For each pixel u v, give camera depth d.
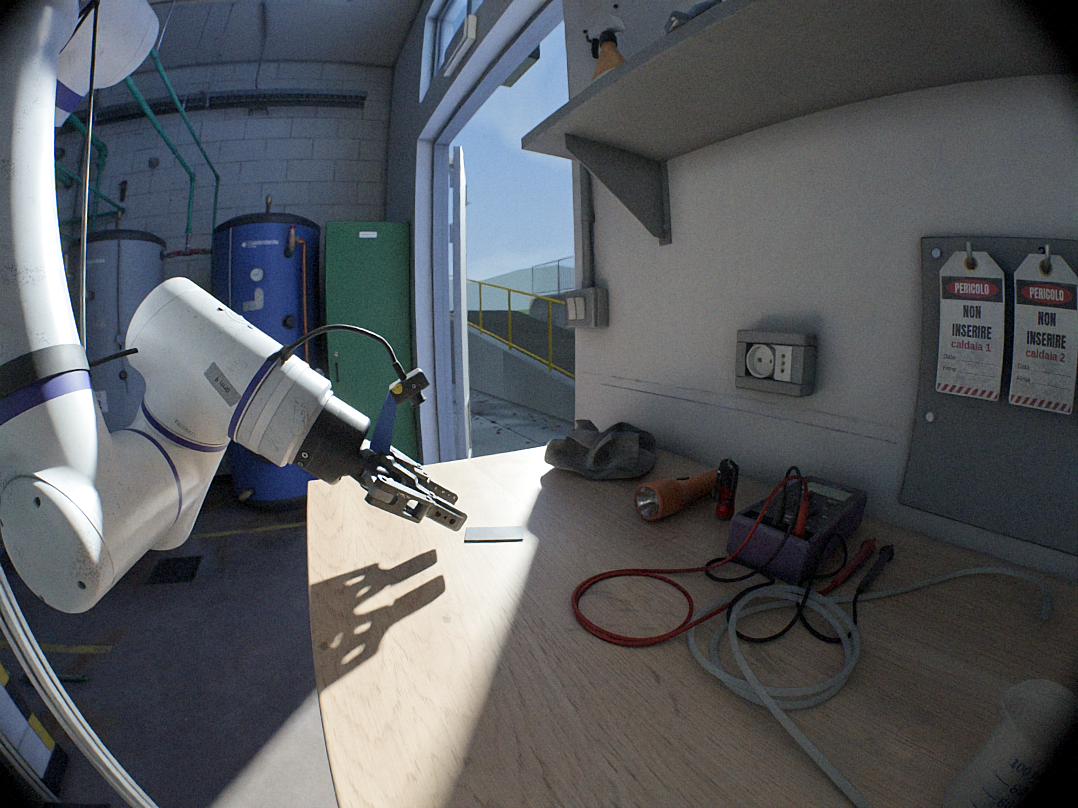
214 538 1.964
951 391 0.279
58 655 0.748
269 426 0.308
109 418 1.709
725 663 0.230
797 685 0.194
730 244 0.563
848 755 0.129
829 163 0.392
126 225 2.124
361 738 0.177
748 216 0.524
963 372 0.266
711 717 0.186
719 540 0.402
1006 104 0.161
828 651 0.215
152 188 2.175
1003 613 0.168
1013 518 0.222
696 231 0.617
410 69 2.336
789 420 0.509
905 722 0.131
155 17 0.248
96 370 1.631
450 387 2.483
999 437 0.244
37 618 0.854
